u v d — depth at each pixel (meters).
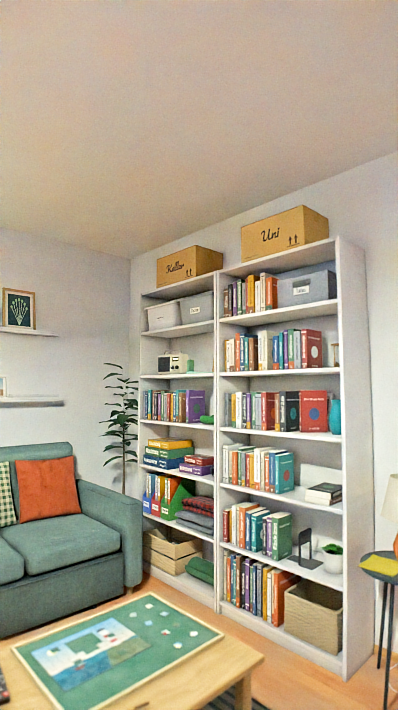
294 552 2.125
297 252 2.054
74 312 3.293
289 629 1.923
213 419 2.467
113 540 2.397
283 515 2.077
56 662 1.185
